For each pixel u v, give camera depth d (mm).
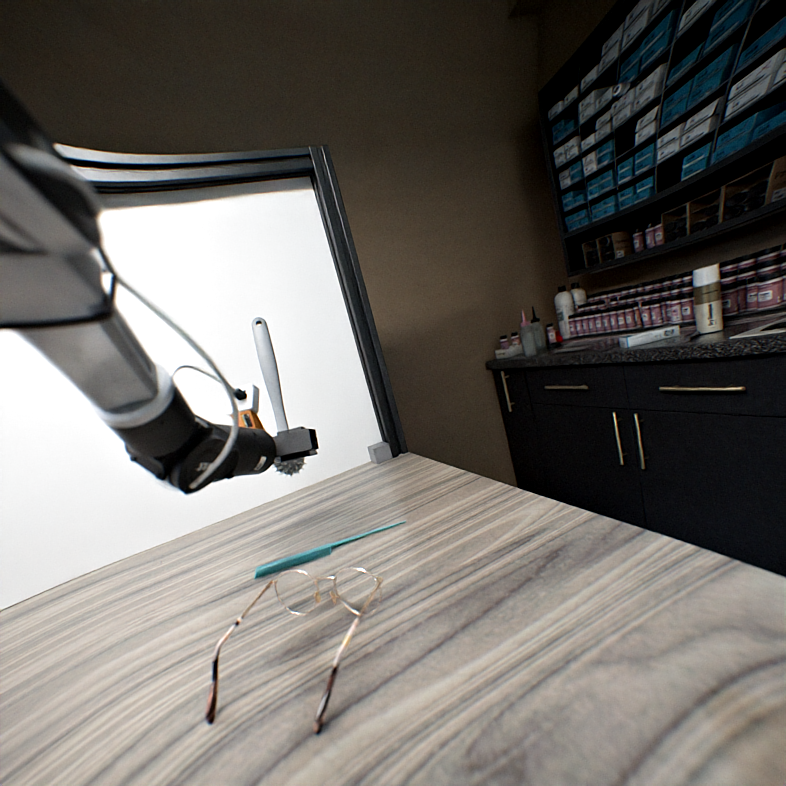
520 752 250
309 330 840
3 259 192
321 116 1556
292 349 829
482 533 500
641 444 1335
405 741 272
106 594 609
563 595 363
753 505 1145
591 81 1545
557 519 487
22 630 590
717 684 271
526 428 1859
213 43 1410
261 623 440
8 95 178
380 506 658
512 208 1938
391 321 1727
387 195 1683
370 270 1675
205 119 1403
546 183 2012
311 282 836
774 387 1028
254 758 293
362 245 1655
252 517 768
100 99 1304
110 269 247
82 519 703
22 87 1256
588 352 1433
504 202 1918
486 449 1971
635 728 253
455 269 1835
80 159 645
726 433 1130
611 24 1493
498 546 464
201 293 756
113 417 290
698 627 304
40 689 455
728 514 1199
